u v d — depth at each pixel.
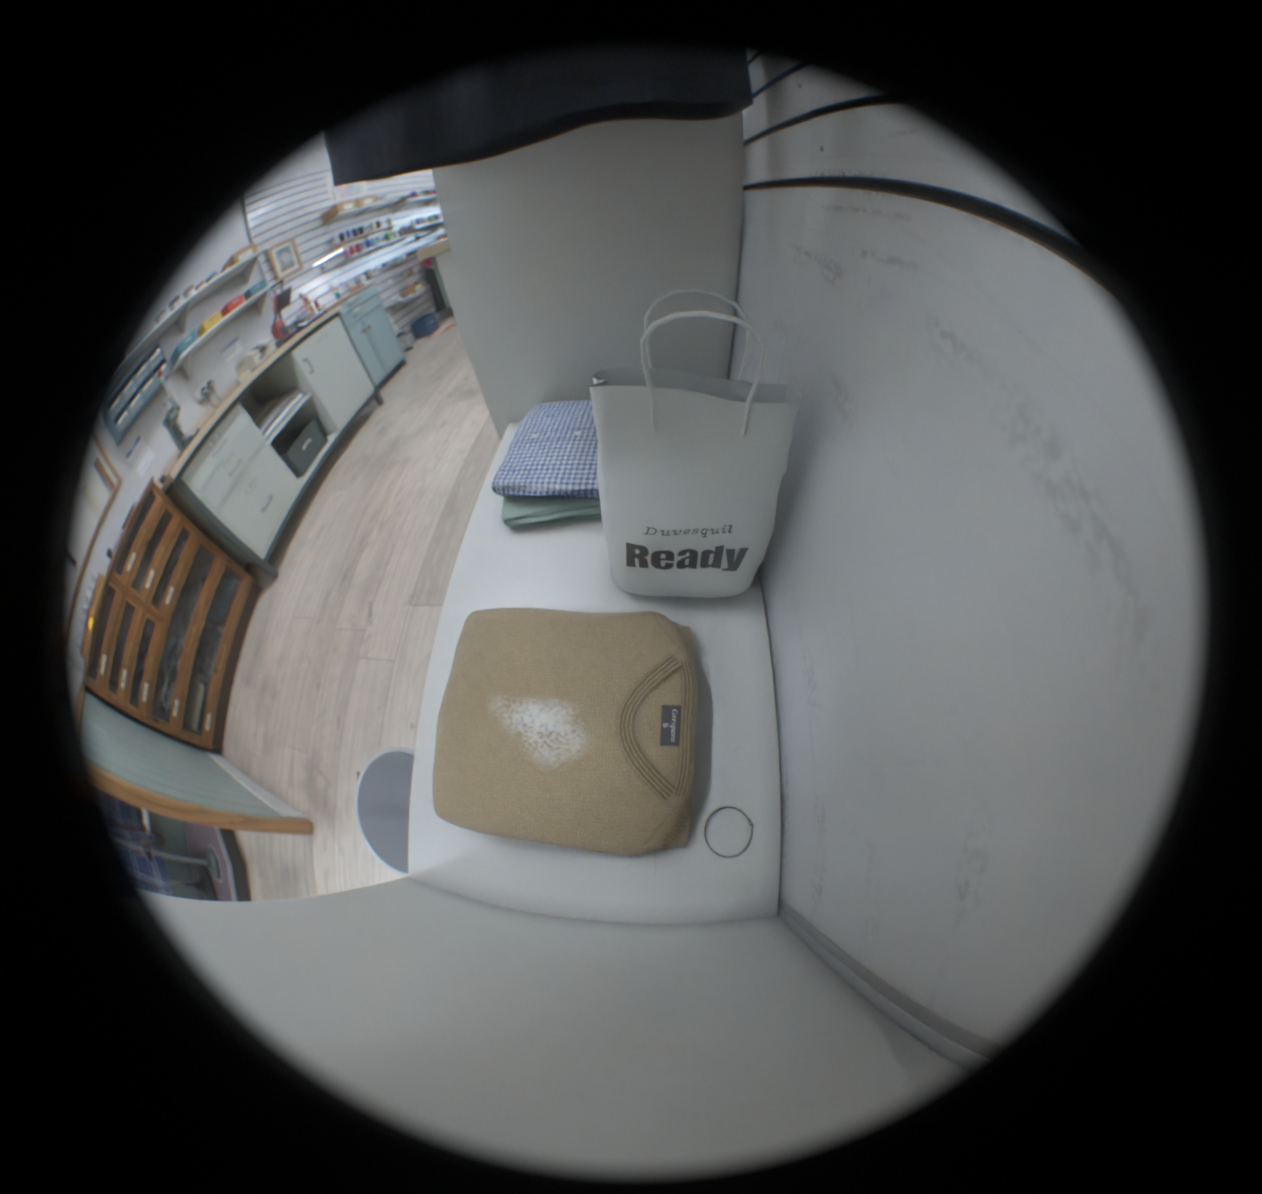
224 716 0.819
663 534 0.374
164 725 0.407
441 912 0.260
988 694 0.107
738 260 0.385
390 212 1.174
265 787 0.717
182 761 0.381
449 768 0.351
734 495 0.342
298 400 1.094
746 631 0.472
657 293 0.461
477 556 0.554
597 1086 0.056
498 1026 0.100
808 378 0.281
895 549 0.190
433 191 1.326
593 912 0.321
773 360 0.366
